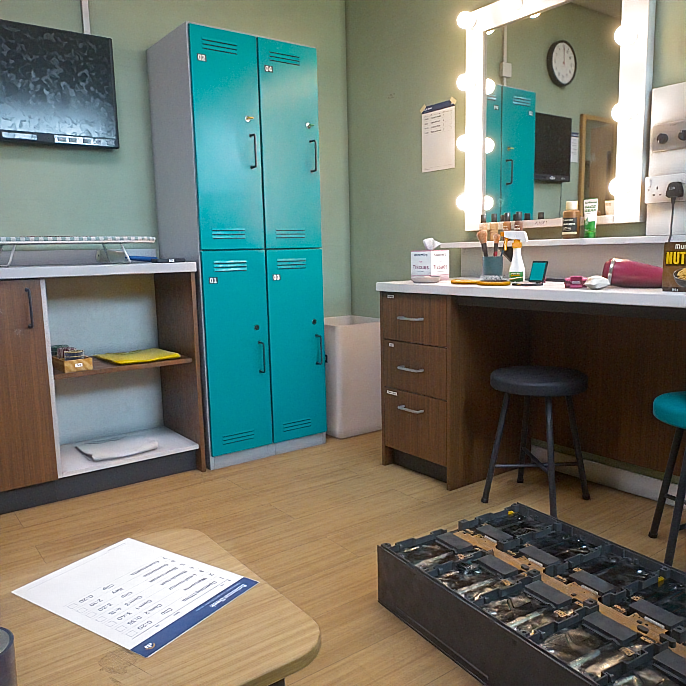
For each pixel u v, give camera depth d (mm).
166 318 2861
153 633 836
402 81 3129
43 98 2529
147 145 2871
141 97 2834
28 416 2292
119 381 2885
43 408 2319
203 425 2754
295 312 2895
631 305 1834
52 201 2662
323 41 3359
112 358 2598
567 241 2327
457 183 2916
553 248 2530
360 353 3150
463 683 1366
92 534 2140
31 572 1008
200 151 2551
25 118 2499
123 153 2813
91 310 2780
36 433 2314
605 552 1639
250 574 986
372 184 3388
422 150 3066
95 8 2684
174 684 738
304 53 2785
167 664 774
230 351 2721
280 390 2890
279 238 2806
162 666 770
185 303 2675
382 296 2646
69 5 2625
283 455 2924
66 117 2585
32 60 2492
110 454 2537
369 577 1817
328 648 1497
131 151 2832
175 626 851
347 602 1690
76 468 2447
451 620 1432
